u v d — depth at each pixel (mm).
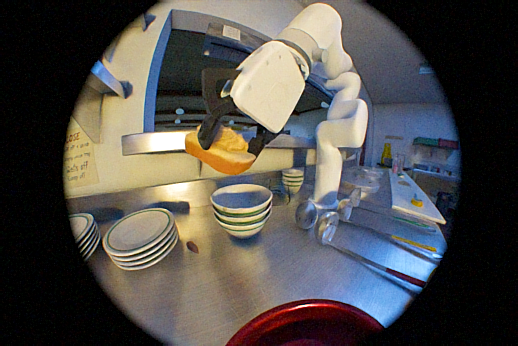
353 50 840
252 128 8248
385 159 1788
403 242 143
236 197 307
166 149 200
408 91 1048
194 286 118
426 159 1250
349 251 174
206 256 183
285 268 166
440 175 768
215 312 85
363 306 69
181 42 852
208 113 118
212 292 115
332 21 72
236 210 189
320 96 874
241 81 97
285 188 513
